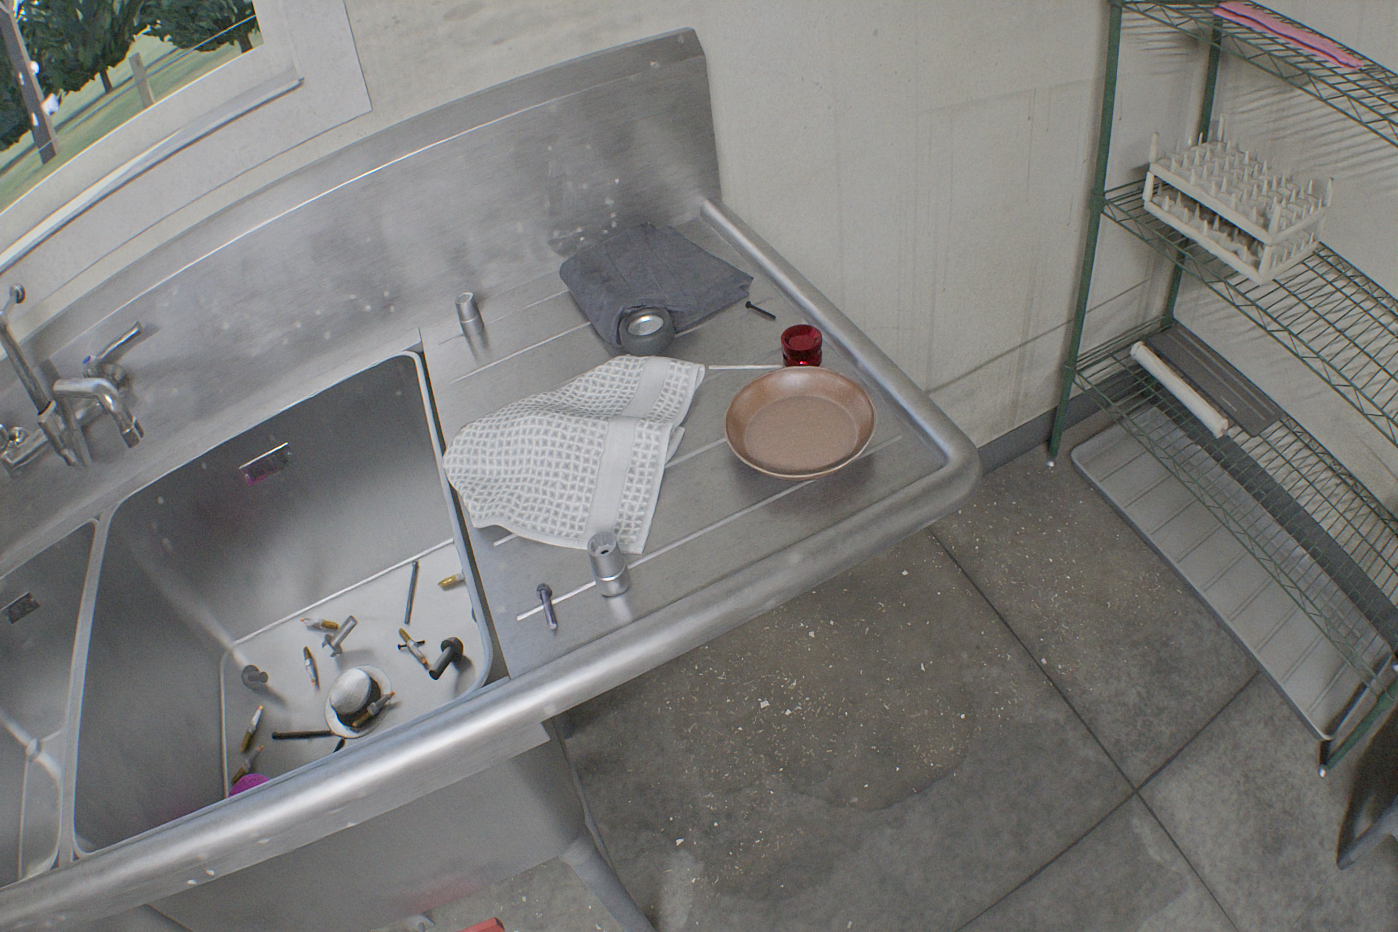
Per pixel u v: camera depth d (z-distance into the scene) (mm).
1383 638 1347
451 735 556
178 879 497
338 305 907
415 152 848
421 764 550
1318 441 1457
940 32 1130
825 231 1272
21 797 830
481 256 972
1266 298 1507
